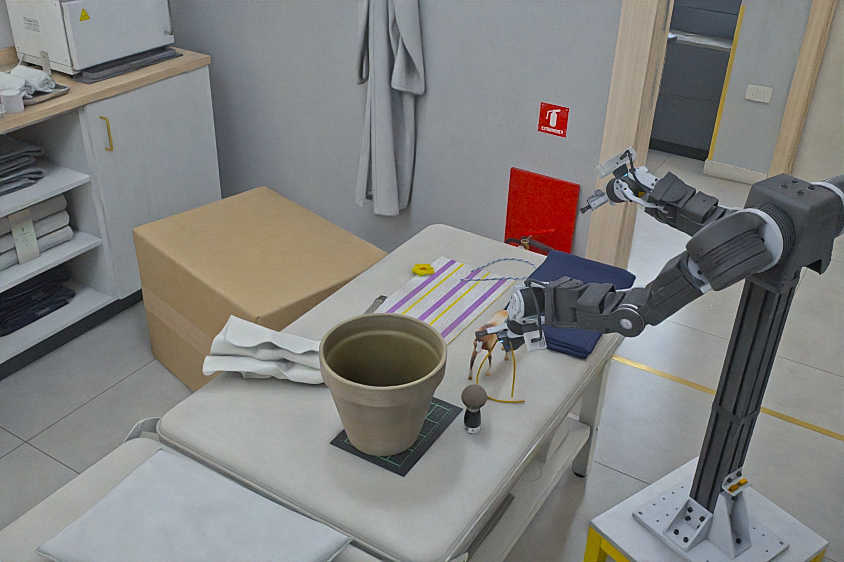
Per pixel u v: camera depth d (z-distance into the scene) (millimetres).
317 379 1846
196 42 3443
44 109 2597
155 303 2790
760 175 4364
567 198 2792
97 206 2914
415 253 2400
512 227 2959
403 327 1733
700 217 1644
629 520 1762
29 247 2811
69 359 2962
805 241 1339
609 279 2263
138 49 2973
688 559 1669
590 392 2371
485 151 2919
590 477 2536
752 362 1495
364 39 2818
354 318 1712
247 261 2564
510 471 1687
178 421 1764
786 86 4125
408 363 1748
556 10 2569
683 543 1692
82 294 3107
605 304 1494
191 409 1794
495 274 2301
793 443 2694
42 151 2783
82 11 2739
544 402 1852
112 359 2969
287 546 1391
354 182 3303
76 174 2856
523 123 2794
